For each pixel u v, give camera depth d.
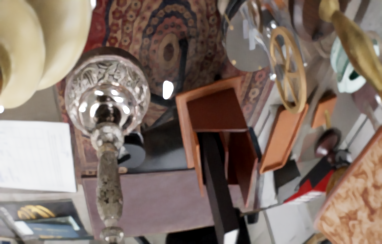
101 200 0.298
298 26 0.388
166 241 1.358
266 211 1.935
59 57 0.123
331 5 0.339
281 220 1.728
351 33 0.298
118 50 0.361
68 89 0.358
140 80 0.384
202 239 1.316
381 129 0.141
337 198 0.195
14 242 2.189
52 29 0.099
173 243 1.340
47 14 0.093
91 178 0.551
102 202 0.296
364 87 0.570
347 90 0.467
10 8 0.074
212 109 0.450
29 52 0.084
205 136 0.440
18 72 0.083
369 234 0.169
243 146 0.456
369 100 0.628
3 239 2.128
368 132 1.412
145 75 0.397
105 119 0.356
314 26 0.385
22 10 0.077
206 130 0.432
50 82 0.139
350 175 0.174
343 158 0.777
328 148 0.737
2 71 0.070
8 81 0.078
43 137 0.440
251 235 2.150
